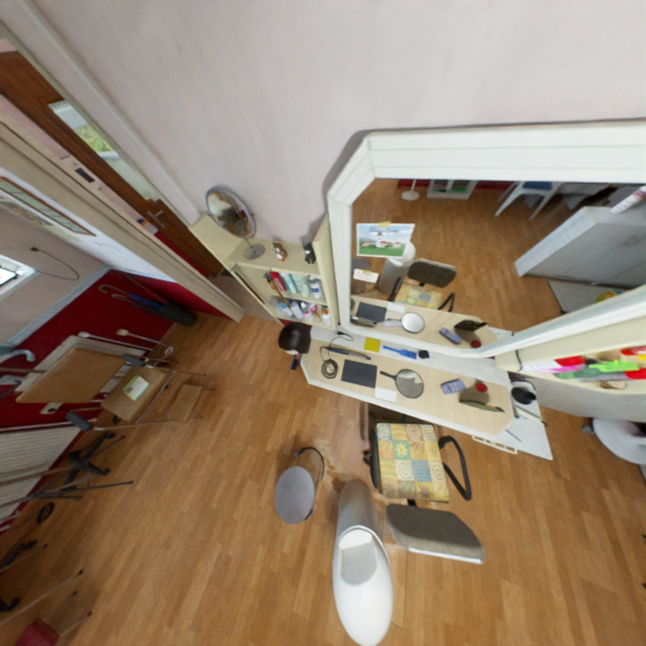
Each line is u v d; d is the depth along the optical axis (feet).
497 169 0.837
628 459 4.049
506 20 0.688
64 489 4.869
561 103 0.815
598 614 3.298
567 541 3.763
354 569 2.495
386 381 3.447
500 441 3.183
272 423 5.454
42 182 2.675
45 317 4.552
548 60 0.735
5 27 1.109
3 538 4.620
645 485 4.058
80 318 5.137
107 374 4.890
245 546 4.178
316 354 3.873
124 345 6.227
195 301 6.397
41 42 1.137
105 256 4.666
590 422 4.732
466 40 0.745
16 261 4.052
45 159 2.661
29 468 4.670
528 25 0.685
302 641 3.454
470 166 0.843
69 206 2.945
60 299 4.722
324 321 3.291
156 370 5.172
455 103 0.898
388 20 0.754
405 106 0.952
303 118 1.112
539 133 0.710
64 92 1.343
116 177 5.195
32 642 3.344
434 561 3.797
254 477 4.822
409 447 3.572
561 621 3.298
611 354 2.070
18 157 2.469
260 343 6.930
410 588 3.649
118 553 4.324
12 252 3.986
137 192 5.677
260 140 1.285
